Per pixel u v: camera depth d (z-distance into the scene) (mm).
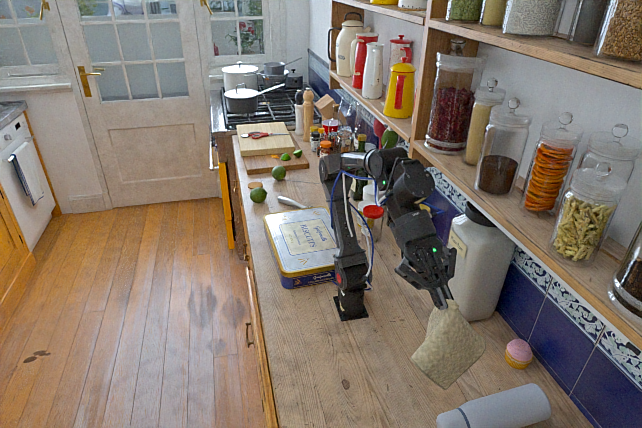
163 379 1954
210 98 2844
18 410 1802
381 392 919
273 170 1788
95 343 2135
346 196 1079
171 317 2301
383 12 1289
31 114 2832
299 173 1880
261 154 1983
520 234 787
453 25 925
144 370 1997
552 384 936
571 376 896
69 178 3115
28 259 2591
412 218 725
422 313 1130
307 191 1732
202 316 2310
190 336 2185
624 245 747
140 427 1747
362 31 1788
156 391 1898
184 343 2143
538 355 993
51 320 2269
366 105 1538
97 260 2736
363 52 1607
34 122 2862
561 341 915
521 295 1032
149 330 2217
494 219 871
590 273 680
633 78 533
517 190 944
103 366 2013
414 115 1174
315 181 1812
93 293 2461
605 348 801
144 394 1884
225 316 2312
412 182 697
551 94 875
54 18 2583
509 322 1091
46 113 2851
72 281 2552
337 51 1829
